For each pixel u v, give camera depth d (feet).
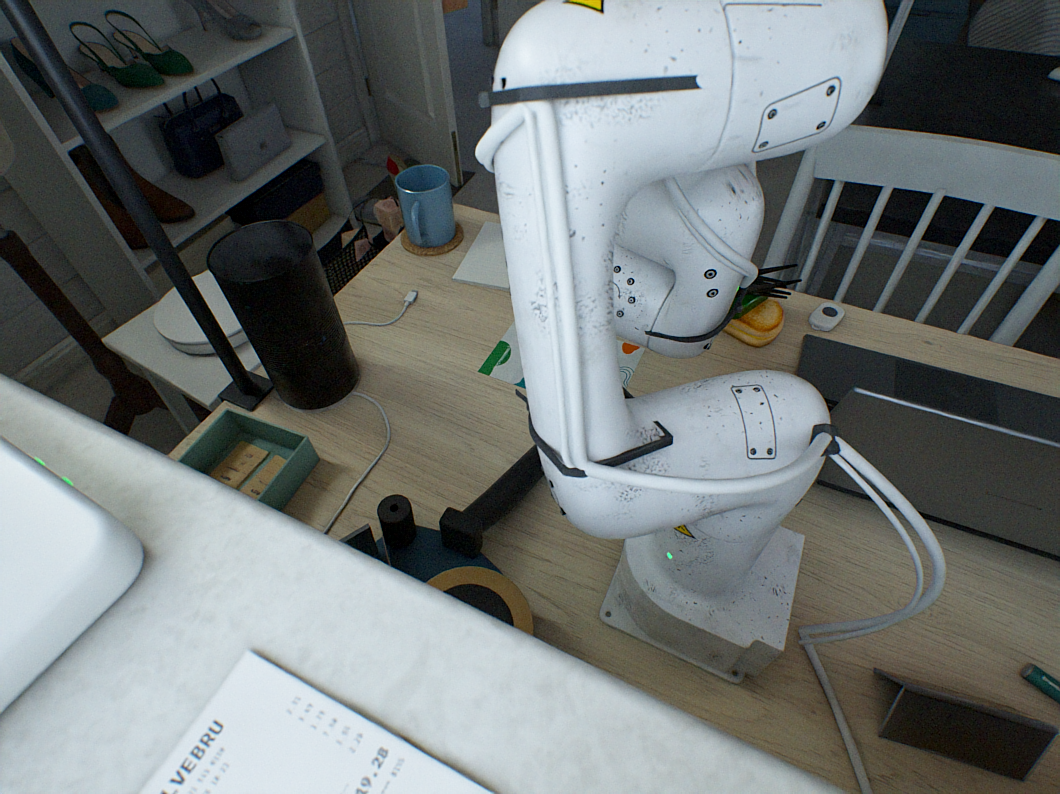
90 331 4.247
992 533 1.781
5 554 0.693
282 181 6.396
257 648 0.710
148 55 4.889
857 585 1.768
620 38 0.699
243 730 0.645
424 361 2.425
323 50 7.382
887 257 6.669
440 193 2.709
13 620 0.641
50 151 4.117
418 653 0.702
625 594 1.678
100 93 4.424
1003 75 4.335
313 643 0.712
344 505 1.982
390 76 7.684
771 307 2.446
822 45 0.751
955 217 3.168
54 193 4.549
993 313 6.022
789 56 0.745
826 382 2.231
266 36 5.442
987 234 3.061
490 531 1.914
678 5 0.714
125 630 0.728
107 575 0.708
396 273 2.814
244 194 5.655
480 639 0.711
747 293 2.329
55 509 0.731
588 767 0.622
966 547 1.838
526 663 0.691
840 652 1.644
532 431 1.029
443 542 1.833
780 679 1.603
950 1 8.294
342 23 7.461
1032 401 2.147
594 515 1.005
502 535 1.904
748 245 1.270
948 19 8.374
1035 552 1.777
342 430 2.200
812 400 1.074
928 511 1.819
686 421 1.031
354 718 0.648
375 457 2.116
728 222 1.212
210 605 0.746
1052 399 2.151
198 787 0.610
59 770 0.632
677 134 0.763
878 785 1.441
